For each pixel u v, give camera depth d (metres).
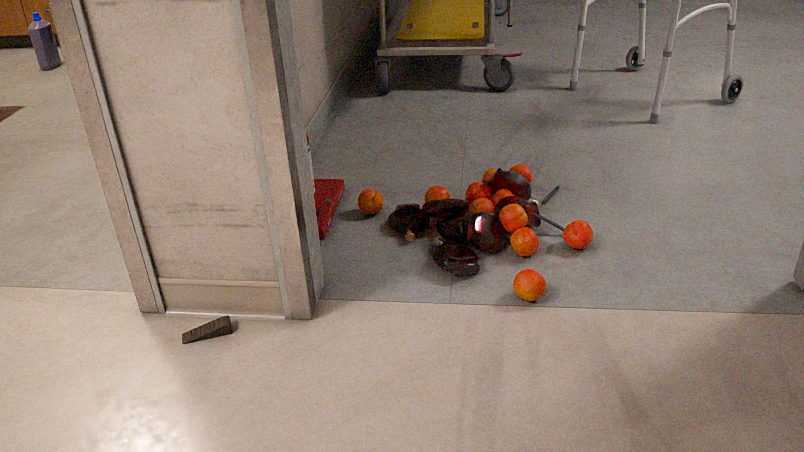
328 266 1.951
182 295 1.765
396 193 2.314
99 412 1.492
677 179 2.303
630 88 3.083
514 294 1.794
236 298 1.748
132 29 1.407
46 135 2.949
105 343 1.699
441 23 3.432
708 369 1.514
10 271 2.009
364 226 2.135
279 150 1.498
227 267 1.702
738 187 2.235
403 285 1.853
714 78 3.154
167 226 1.659
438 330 1.683
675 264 1.873
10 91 3.526
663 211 2.124
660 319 1.674
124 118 1.518
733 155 2.443
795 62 3.310
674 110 2.835
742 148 2.490
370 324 1.716
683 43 3.651
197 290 1.750
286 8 1.471
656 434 1.364
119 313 1.805
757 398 1.430
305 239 1.665
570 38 3.819
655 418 1.400
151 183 1.600
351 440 1.393
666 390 1.467
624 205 2.168
